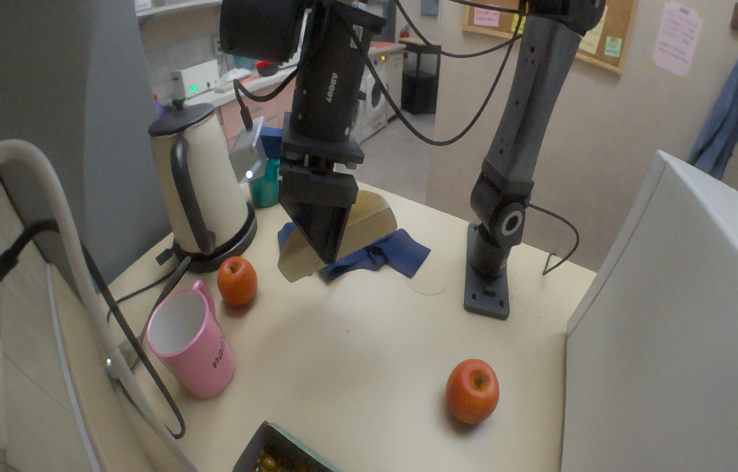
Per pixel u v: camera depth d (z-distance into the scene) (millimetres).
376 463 240
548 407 274
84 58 262
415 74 3758
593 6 208
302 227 239
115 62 314
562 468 206
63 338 185
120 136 362
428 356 335
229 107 1424
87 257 90
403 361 330
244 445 239
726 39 557
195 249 400
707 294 102
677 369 112
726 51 577
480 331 362
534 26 257
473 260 437
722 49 587
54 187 64
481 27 1192
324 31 184
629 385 159
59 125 253
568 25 232
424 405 288
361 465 238
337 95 214
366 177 2528
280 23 174
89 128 304
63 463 84
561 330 355
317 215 250
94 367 223
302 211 243
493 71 1278
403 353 338
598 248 1370
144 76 373
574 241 1441
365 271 441
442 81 1443
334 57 198
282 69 1867
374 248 463
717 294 93
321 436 258
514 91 304
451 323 372
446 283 427
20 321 118
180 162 289
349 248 281
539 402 281
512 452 242
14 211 191
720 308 89
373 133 3294
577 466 183
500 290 403
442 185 1759
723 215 105
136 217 428
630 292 201
